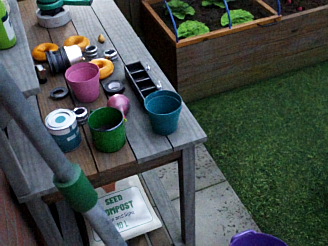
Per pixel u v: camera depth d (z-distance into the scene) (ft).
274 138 7.449
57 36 5.308
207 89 8.299
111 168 3.535
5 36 3.036
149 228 5.174
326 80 8.645
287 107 8.070
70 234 5.347
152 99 3.795
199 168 7.015
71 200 1.793
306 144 7.287
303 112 7.931
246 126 7.732
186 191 4.343
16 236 3.134
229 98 8.389
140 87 4.247
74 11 5.817
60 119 3.589
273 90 8.499
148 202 5.447
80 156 3.657
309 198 6.414
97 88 4.182
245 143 7.398
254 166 6.976
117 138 3.573
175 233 5.263
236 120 7.874
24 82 2.764
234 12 8.138
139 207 5.319
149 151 3.652
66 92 4.323
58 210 5.647
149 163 3.841
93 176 3.513
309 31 8.359
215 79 8.199
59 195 3.648
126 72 4.390
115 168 3.555
